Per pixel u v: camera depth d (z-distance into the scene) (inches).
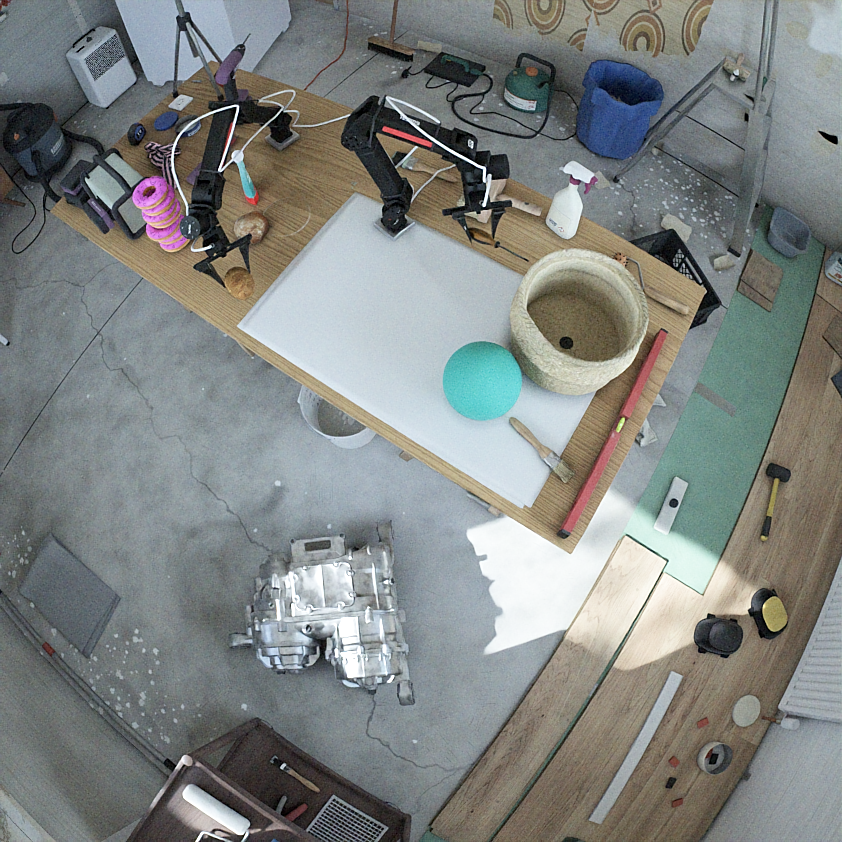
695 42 83.16
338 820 63.57
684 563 80.57
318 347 58.04
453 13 108.07
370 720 73.00
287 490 83.49
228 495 83.00
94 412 86.77
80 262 96.65
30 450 84.25
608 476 54.25
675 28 83.08
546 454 54.27
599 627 77.08
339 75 112.97
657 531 82.18
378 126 47.49
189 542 80.50
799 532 81.66
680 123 101.79
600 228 63.66
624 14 86.73
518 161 104.50
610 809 68.02
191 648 75.34
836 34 62.82
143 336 91.37
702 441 86.84
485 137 106.51
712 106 93.27
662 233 91.80
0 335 87.51
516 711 73.15
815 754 56.51
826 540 81.13
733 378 90.54
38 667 68.56
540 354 51.22
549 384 54.45
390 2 113.17
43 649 73.40
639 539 81.79
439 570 80.22
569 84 109.99
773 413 88.64
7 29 78.14
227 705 72.82
